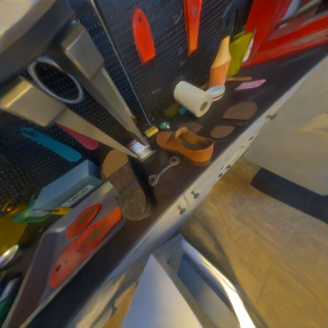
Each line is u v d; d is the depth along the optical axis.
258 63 0.533
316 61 0.373
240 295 0.515
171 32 0.398
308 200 0.720
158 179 0.284
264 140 0.702
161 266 0.271
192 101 0.394
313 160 0.576
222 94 0.454
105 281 0.222
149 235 0.268
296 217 0.691
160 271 0.265
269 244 0.654
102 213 0.287
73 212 0.303
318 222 0.660
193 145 0.298
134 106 0.441
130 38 0.335
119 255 0.208
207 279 0.538
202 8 0.431
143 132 0.547
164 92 0.499
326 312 0.524
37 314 0.180
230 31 0.418
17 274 0.254
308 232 0.646
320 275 0.568
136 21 0.315
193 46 0.458
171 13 0.374
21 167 0.339
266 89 0.380
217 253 0.695
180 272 0.544
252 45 0.591
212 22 0.484
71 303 0.196
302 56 0.414
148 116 0.511
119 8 0.299
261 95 0.369
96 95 0.069
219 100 0.459
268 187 0.822
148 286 0.259
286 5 0.539
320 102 0.467
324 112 0.471
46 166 0.370
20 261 0.294
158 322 0.227
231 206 0.824
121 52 0.335
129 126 0.093
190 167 0.281
